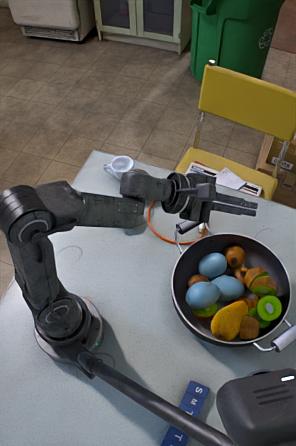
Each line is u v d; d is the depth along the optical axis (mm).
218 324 703
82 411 724
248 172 1381
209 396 735
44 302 568
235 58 2077
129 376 758
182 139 2100
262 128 1218
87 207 466
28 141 2125
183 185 563
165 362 770
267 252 804
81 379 756
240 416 291
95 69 2463
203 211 602
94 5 2367
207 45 2074
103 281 861
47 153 2071
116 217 522
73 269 877
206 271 806
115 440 697
